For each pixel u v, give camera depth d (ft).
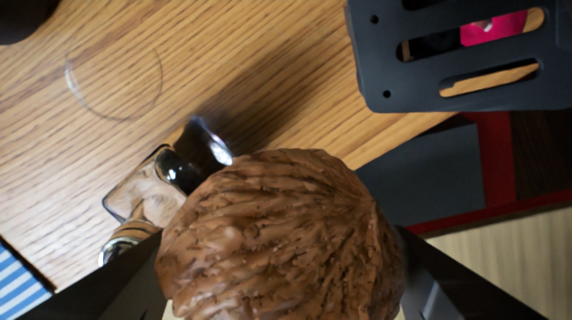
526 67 0.953
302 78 0.962
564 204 1.370
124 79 0.965
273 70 0.957
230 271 0.189
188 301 0.206
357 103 0.981
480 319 0.189
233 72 0.958
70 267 1.129
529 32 0.419
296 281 0.190
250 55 0.946
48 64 0.954
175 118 0.994
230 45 0.939
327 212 0.206
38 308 0.199
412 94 0.452
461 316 0.193
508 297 0.203
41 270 1.133
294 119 0.994
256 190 0.208
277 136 1.008
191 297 0.204
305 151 0.252
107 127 1.002
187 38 0.934
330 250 0.197
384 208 3.391
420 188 3.333
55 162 1.031
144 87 0.970
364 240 0.209
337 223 0.203
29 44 0.940
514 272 1.424
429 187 3.329
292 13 0.916
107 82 0.967
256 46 0.940
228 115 0.991
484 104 0.450
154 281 0.259
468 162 3.260
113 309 0.209
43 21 0.924
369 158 1.026
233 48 0.941
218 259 0.192
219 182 0.212
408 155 3.243
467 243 1.388
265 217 0.197
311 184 0.211
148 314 0.253
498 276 1.430
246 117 0.993
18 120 0.997
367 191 0.224
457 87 0.968
